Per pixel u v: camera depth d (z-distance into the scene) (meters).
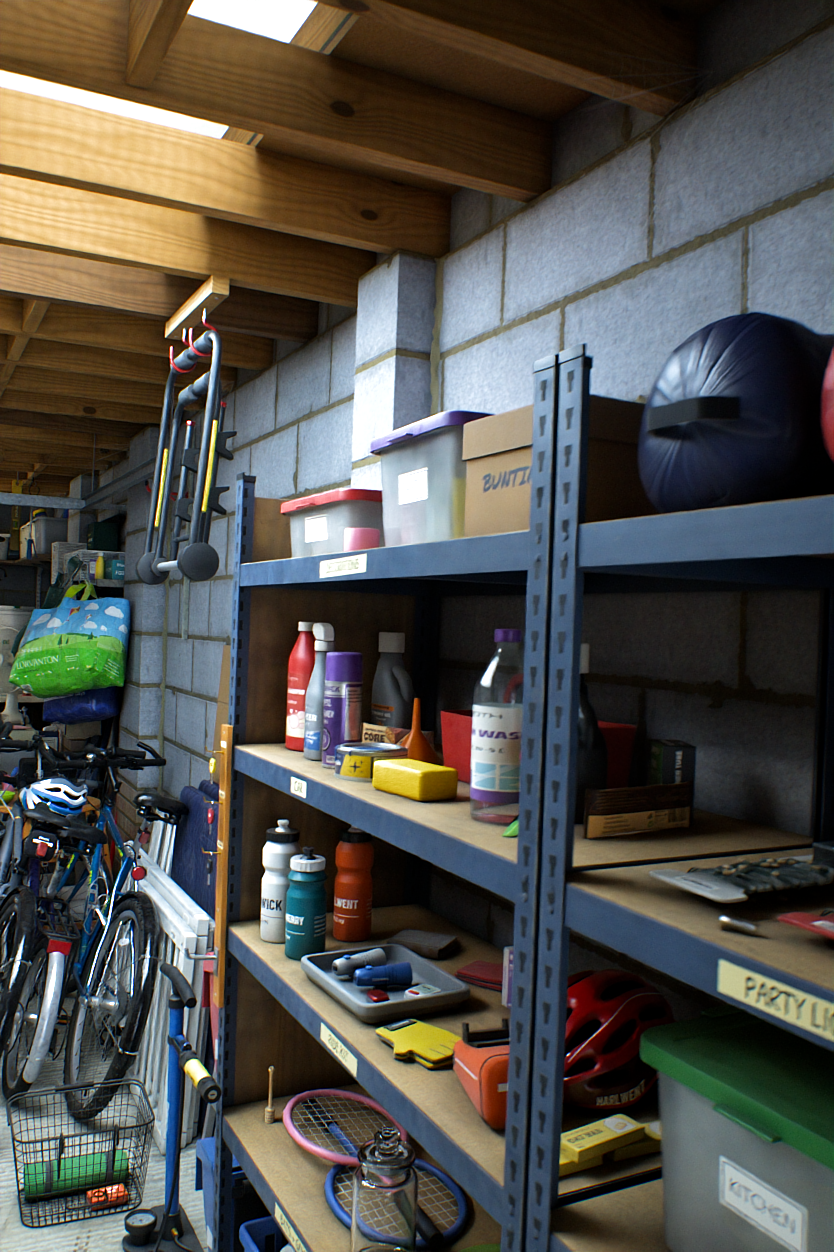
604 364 1.725
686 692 1.522
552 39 1.456
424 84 1.810
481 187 1.903
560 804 1.027
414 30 1.397
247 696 2.063
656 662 1.585
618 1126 1.187
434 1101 1.300
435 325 2.260
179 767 4.147
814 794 1.295
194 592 4.025
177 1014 2.411
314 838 2.135
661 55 1.548
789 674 1.347
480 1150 1.179
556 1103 1.065
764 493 0.869
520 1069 1.074
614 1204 1.073
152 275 2.783
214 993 2.026
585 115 1.844
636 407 1.178
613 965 1.651
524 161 1.909
